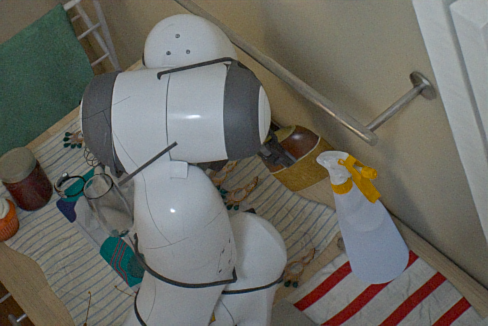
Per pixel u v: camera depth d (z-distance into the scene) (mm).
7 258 2312
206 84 1417
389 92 1781
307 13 1854
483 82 768
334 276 2051
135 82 1431
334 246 2095
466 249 1925
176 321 1563
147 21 2694
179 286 1493
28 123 2664
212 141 1407
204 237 1439
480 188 879
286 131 2095
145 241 1454
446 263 2004
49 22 2583
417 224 2043
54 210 2360
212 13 2256
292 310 2008
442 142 1734
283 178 2097
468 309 1932
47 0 3229
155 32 1509
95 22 3145
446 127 1689
